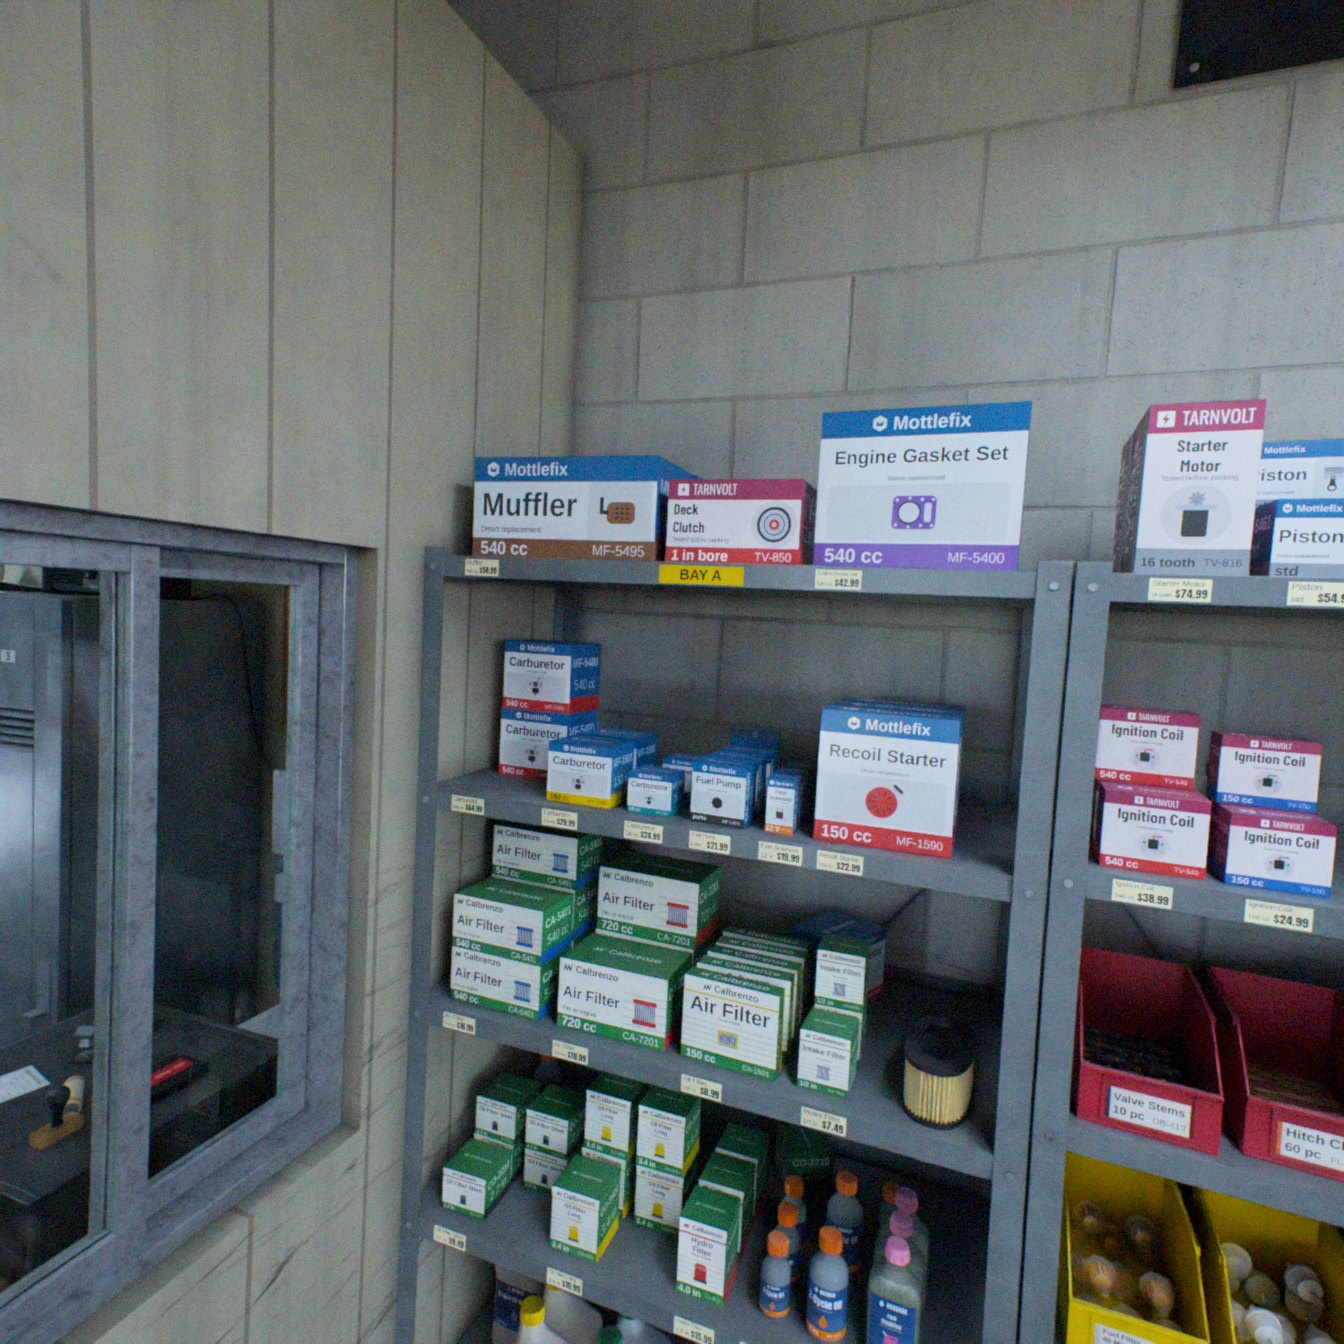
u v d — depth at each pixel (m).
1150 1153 0.945
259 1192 1.093
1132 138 1.295
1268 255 1.239
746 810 1.136
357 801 1.202
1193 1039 1.068
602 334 1.629
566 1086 1.686
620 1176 1.331
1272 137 1.233
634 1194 1.372
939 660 1.428
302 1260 1.141
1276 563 0.903
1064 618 0.947
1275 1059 1.124
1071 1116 0.990
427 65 1.199
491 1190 1.330
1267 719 1.263
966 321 1.389
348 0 1.059
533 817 1.216
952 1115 1.057
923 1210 1.391
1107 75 1.303
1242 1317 1.028
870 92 1.430
